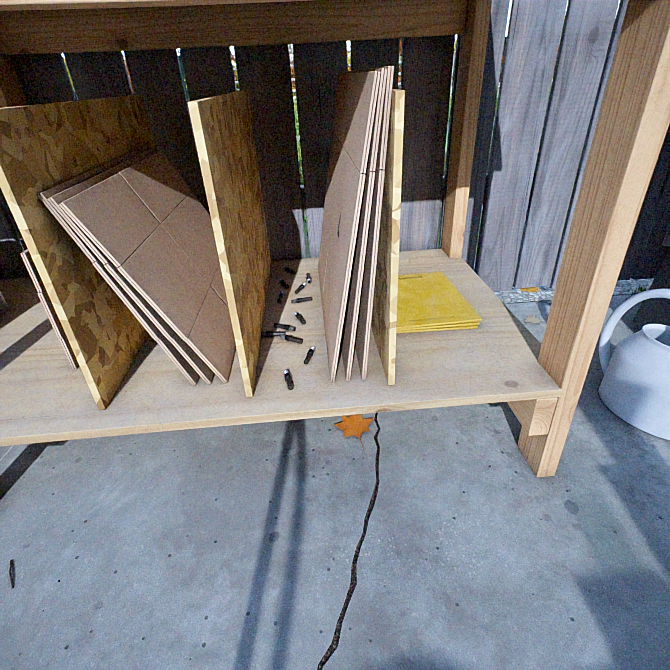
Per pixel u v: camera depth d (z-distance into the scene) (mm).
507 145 1236
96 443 1008
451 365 825
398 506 823
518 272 1450
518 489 845
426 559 732
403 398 748
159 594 704
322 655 620
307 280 1185
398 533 775
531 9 1077
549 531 767
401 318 950
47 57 1053
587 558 723
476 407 1053
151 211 861
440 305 995
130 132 968
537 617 650
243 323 731
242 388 793
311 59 1093
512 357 839
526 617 651
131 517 831
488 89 1159
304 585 705
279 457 943
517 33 1100
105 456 971
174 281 807
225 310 955
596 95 1202
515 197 1316
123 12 984
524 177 1287
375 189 638
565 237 1397
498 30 1094
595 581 692
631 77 544
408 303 1011
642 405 943
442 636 634
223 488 879
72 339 683
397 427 1006
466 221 1343
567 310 714
